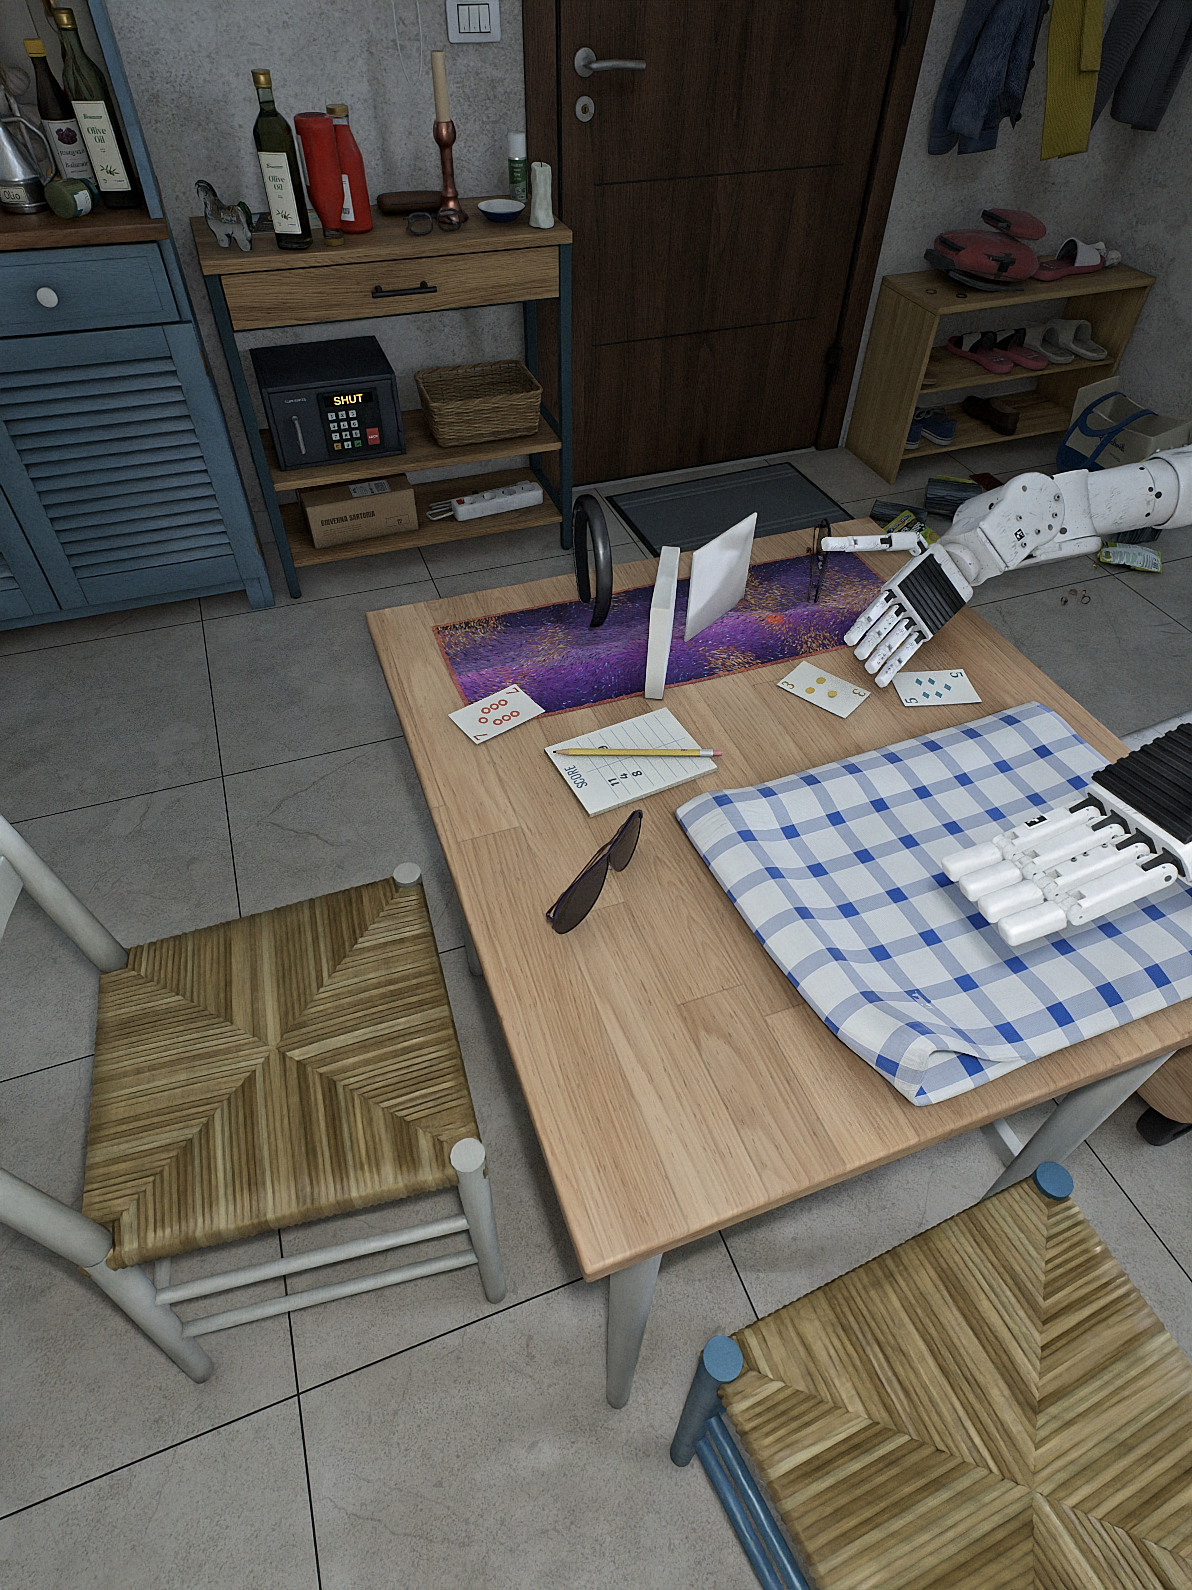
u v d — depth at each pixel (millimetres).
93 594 2203
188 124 1961
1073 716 1011
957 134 2500
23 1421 1177
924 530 2620
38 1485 1134
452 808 899
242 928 1151
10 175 1723
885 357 2808
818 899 809
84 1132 1432
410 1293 1282
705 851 847
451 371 2493
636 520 2739
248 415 2083
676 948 789
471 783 923
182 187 2028
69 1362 1221
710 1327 1260
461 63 2052
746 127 2344
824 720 1000
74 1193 1369
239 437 2418
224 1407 1189
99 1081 1007
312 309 1982
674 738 966
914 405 2753
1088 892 458
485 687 1027
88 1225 861
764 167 2424
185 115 1950
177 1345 1089
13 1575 1078
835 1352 840
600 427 2759
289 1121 982
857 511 2811
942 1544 752
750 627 1114
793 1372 828
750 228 2517
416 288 1992
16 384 1861
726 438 2939
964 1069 709
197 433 2039
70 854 1817
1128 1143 1451
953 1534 756
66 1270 1297
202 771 1983
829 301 2745
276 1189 929
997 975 761
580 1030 733
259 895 1755
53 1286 1283
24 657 2242
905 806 894
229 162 2027
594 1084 702
